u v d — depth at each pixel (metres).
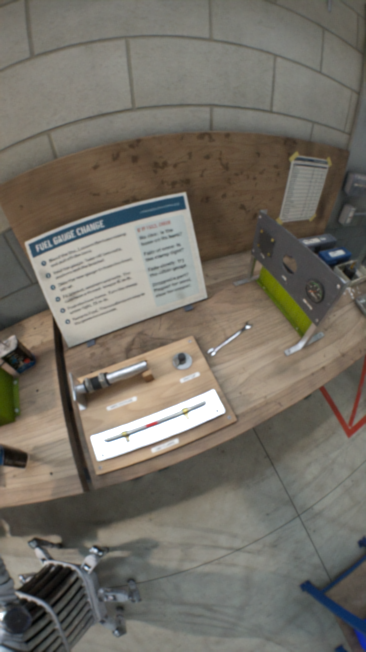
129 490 1.118
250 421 0.490
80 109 0.299
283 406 0.504
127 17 0.126
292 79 0.326
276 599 0.649
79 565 0.685
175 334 0.628
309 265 0.446
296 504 1.014
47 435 0.473
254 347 0.598
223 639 0.486
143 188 0.500
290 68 0.292
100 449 0.436
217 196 0.597
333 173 0.628
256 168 0.550
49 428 0.484
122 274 0.573
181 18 0.151
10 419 0.468
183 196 0.532
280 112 0.427
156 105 0.353
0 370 0.504
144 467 0.440
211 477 1.157
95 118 0.332
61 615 0.317
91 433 0.471
